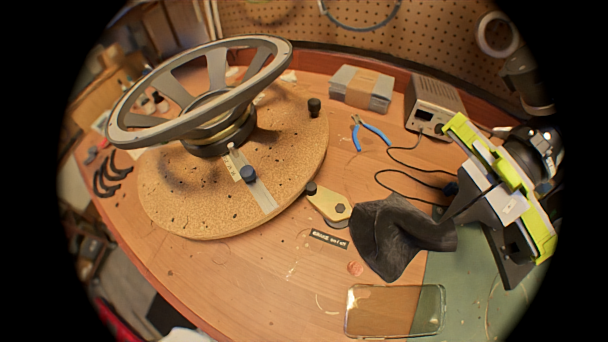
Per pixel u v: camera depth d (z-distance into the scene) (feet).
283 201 0.785
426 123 1.098
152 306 2.668
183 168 0.904
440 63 1.157
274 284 0.726
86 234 2.358
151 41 1.977
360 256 0.786
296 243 0.831
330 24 1.285
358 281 0.723
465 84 1.222
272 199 0.792
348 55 1.435
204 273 0.740
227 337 0.581
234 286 0.715
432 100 0.994
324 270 0.759
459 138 0.558
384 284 0.706
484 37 0.728
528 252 0.503
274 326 0.621
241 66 1.945
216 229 0.715
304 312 0.657
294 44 1.641
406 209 0.675
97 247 2.742
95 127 1.633
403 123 1.277
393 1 0.931
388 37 1.194
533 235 0.293
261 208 0.770
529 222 0.312
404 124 1.271
